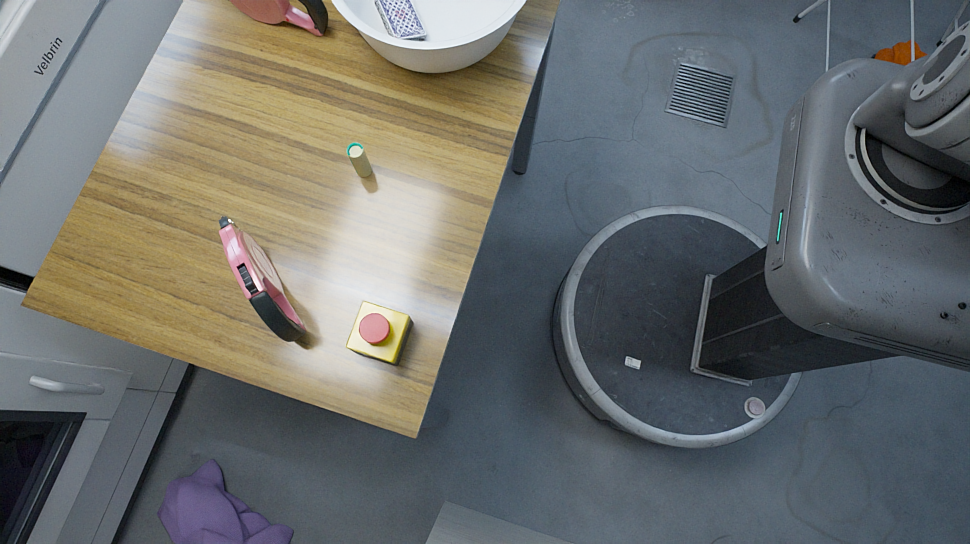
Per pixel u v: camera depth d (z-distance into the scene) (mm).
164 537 1438
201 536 1297
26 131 889
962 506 1439
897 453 1476
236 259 699
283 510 1453
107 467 1265
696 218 1375
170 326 796
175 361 1412
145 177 858
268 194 848
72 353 1061
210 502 1329
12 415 925
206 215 840
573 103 1759
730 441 1243
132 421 1308
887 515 1436
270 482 1471
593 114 1749
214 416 1517
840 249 514
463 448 1490
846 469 1466
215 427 1509
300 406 1522
